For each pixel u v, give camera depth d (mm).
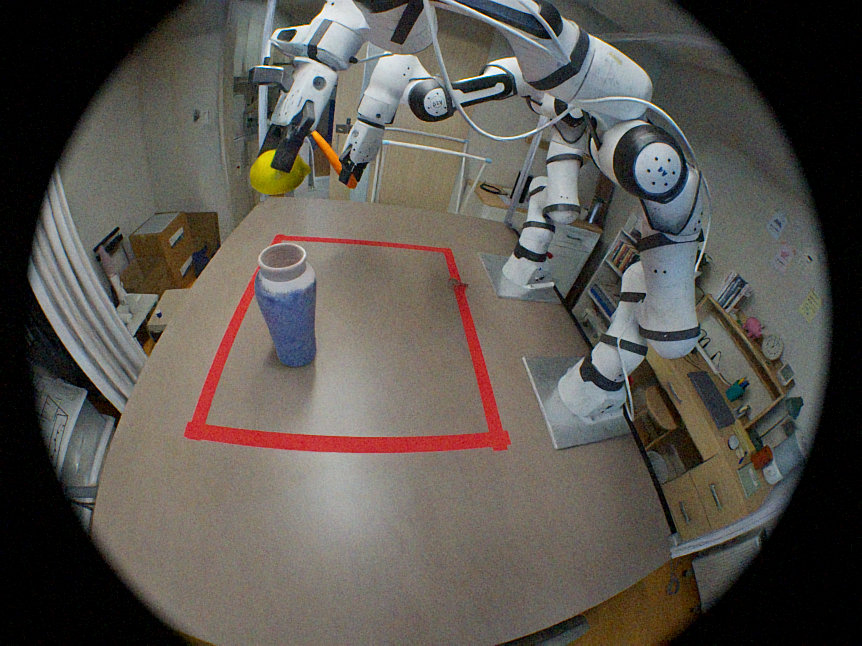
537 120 1682
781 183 696
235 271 814
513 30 210
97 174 887
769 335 817
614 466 585
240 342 635
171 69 974
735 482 656
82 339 556
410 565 386
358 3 202
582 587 371
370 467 506
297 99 295
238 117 1771
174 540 293
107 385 682
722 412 900
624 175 293
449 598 351
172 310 1101
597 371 603
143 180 1367
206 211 1778
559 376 759
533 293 1035
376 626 297
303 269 496
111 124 845
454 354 759
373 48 1238
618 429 657
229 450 451
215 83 1170
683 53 952
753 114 728
